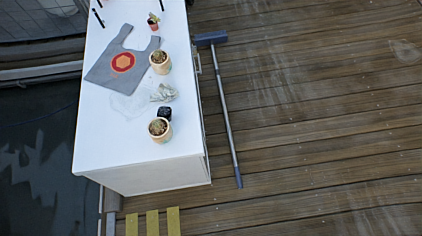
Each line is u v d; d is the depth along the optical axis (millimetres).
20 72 2109
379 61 1902
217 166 1620
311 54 1965
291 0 2229
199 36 2024
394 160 1577
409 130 1655
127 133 1093
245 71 1931
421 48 1930
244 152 1650
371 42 1983
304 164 1598
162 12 1402
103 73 1235
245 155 1641
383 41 1980
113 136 1091
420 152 1592
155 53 1131
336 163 1589
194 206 1524
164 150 1050
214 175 1596
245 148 1662
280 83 1867
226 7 2236
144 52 1266
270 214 1480
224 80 1906
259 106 1792
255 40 2056
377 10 2122
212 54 1970
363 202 1481
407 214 1446
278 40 2043
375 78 1839
